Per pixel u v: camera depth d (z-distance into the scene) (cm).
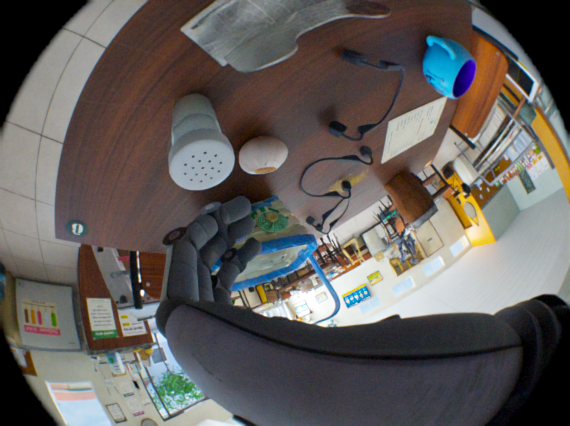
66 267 92.5
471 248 432.3
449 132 199.9
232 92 14.0
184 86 11.2
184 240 6.8
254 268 36.8
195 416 177.9
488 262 253.3
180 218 26.9
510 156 200.6
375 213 440.4
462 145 288.4
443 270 478.9
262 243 23.6
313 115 20.5
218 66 11.0
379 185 52.8
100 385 91.3
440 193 183.9
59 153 36.4
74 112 5.8
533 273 75.9
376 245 558.8
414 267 533.0
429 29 8.2
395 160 41.6
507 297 114.1
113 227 19.8
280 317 8.0
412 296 489.4
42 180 34.1
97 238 19.2
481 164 195.0
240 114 16.7
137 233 24.1
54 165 37.4
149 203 20.7
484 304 160.8
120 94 8.2
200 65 10.2
